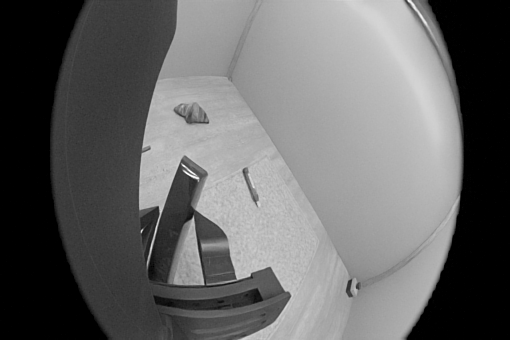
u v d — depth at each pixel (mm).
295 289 298
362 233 377
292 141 570
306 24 385
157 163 293
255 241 339
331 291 337
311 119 485
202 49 518
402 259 176
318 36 371
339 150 425
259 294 51
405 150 210
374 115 297
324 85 414
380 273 275
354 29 261
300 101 501
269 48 535
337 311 278
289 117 555
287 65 499
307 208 535
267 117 639
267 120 643
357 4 207
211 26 458
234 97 683
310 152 518
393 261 223
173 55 426
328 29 333
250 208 391
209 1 356
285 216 444
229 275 57
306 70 448
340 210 454
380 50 213
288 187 540
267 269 67
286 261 346
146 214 76
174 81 495
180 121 412
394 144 249
